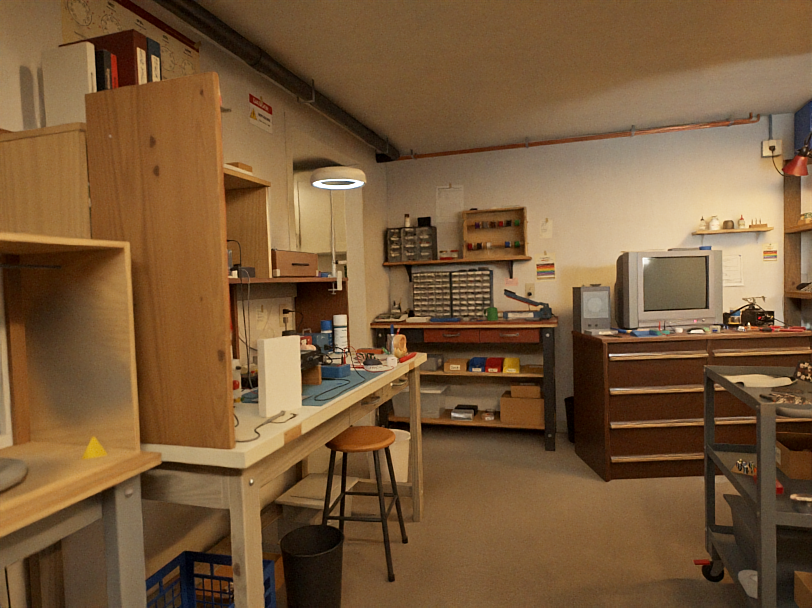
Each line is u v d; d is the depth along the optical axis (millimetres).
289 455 1415
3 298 1155
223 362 1114
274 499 2522
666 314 3133
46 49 1452
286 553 1724
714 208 3510
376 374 1975
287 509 2621
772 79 2753
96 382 1126
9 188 1278
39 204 1252
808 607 1452
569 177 3775
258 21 1978
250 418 1385
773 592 1388
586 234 3759
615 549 2189
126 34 1377
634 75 2636
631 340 2873
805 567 1601
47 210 1245
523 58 2388
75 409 1148
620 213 3685
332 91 2721
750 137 3428
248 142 2371
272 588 1643
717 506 2559
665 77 2676
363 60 2354
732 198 3476
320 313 2673
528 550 2204
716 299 3184
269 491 2482
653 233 3628
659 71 2594
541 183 3835
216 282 1109
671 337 2877
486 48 2272
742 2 1953
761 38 2262
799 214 3334
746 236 3462
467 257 3998
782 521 1378
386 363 2248
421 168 4099
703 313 3172
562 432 3856
